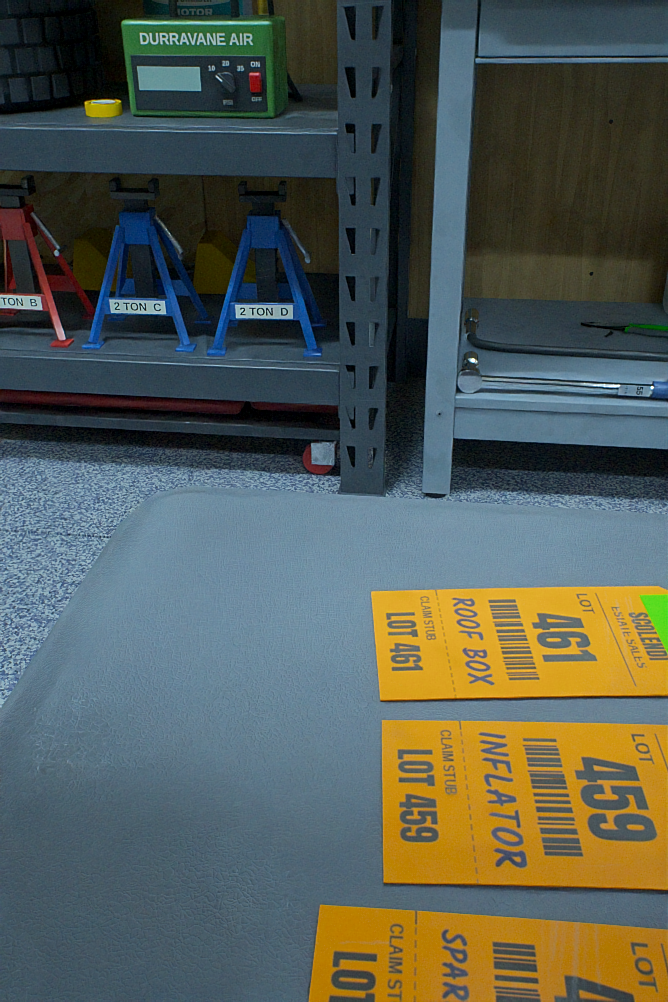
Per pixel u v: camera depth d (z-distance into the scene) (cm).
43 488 180.6
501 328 193.8
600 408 162.6
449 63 139.8
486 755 29.1
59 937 24.2
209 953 23.7
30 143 154.3
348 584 37.1
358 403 168.1
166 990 22.9
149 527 41.2
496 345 182.1
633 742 29.5
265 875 25.6
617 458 188.4
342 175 149.5
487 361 178.9
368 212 151.7
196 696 31.7
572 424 165.0
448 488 173.9
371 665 32.9
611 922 24.3
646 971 23.1
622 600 35.8
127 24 152.7
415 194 204.4
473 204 203.8
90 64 172.4
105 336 180.9
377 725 30.4
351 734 30.1
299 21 191.4
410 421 203.9
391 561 38.4
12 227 173.7
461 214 149.9
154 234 170.1
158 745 29.8
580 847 26.1
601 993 22.6
